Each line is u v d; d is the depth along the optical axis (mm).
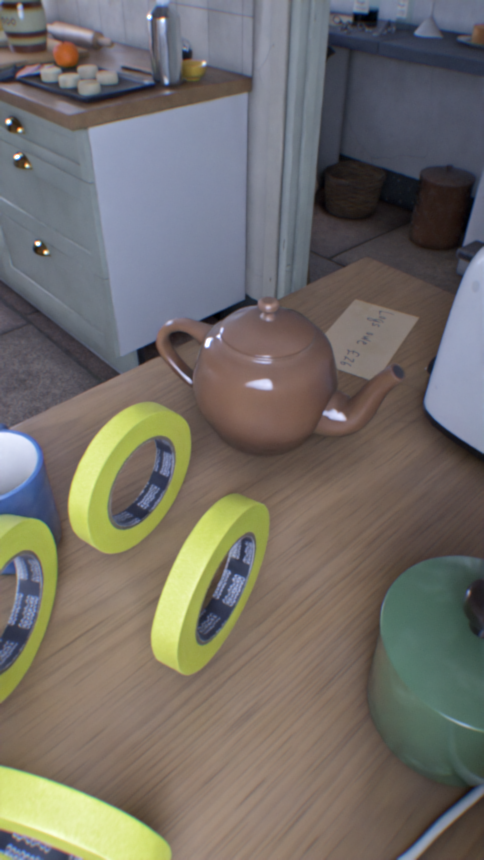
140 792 379
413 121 3112
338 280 872
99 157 1619
